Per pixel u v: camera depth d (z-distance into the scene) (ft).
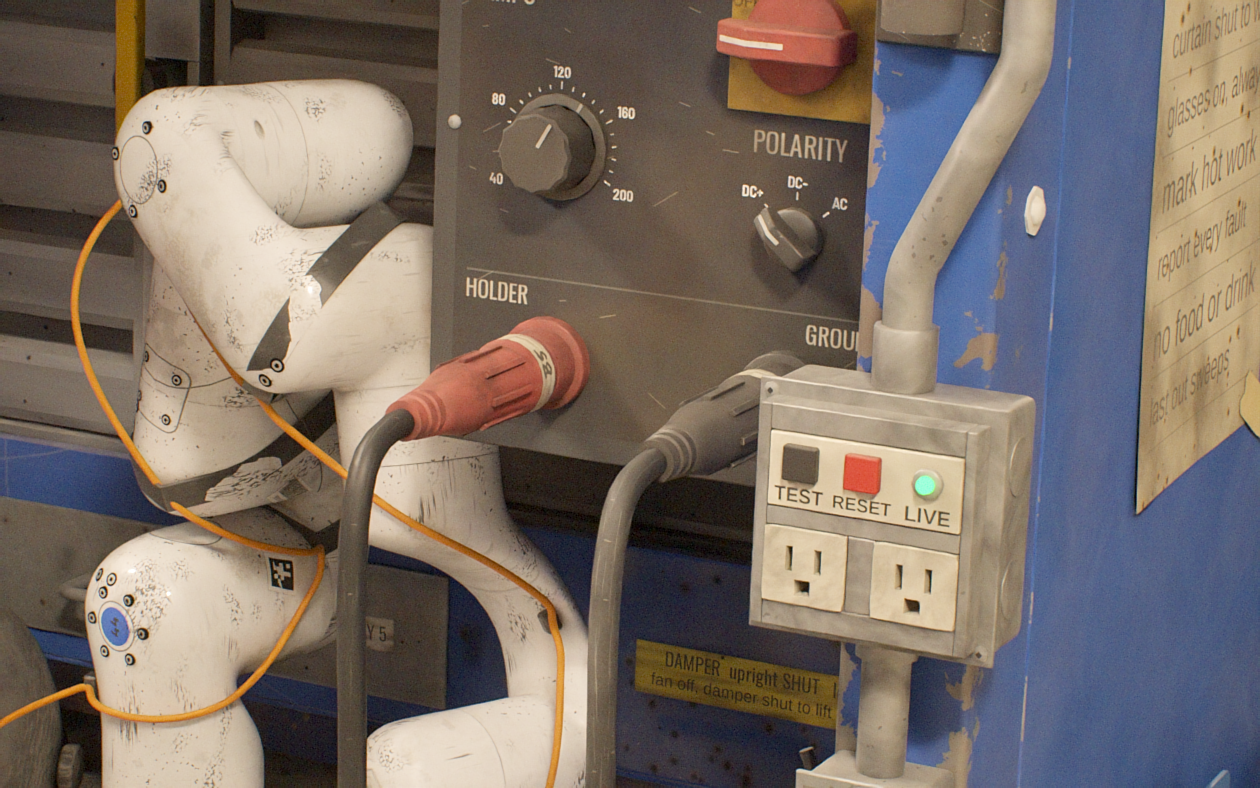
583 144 5.350
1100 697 5.360
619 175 5.380
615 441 5.476
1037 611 5.012
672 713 7.081
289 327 5.792
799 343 5.301
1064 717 5.204
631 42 5.326
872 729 4.748
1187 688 5.815
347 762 5.061
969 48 4.586
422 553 6.036
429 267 5.943
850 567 4.616
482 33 5.437
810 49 5.069
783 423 4.618
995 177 4.619
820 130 5.217
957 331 4.686
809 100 5.200
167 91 6.032
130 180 6.044
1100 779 5.423
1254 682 6.222
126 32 7.144
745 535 6.996
